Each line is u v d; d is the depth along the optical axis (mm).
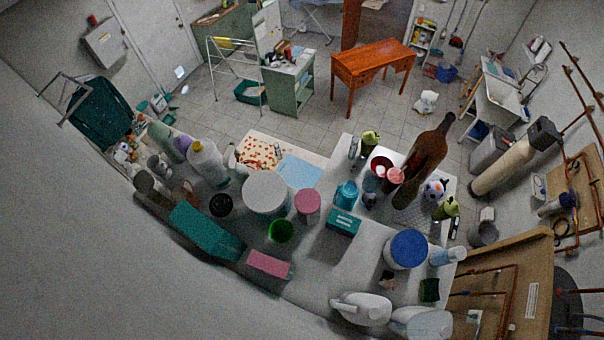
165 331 136
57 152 381
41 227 120
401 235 669
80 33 1627
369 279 711
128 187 1036
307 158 1517
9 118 241
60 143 499
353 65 2357
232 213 793
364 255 756
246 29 3898
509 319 567
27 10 1010
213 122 3026
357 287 700
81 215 221
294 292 702
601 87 830
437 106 3033
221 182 857
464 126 2832
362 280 712
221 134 2907
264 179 759
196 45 3493
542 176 1390
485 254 1005
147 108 2847
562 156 1180
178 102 3314
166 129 827
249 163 1515
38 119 481
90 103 1291
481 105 2117
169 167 977
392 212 971
